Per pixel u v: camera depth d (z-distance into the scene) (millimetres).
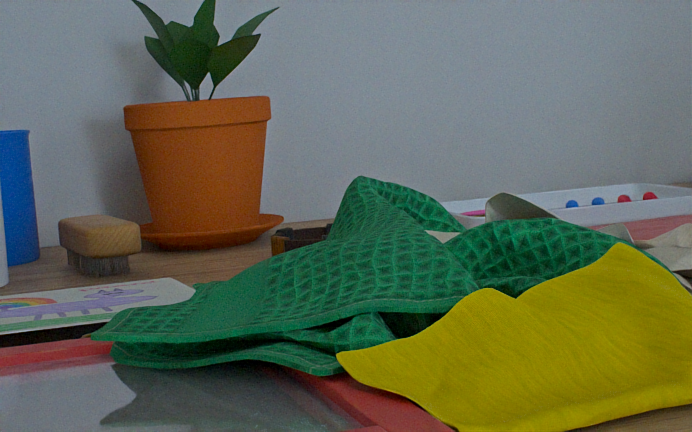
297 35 1043
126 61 1002
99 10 993
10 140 885
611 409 399
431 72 1082
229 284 526
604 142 1138
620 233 547
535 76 1112
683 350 435
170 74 941
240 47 866
